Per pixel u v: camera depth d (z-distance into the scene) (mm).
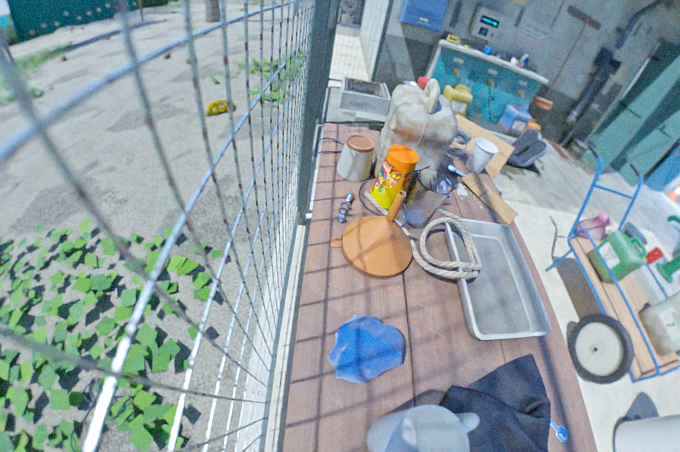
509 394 311
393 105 528
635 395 895
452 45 2309
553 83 2558
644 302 1029
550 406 274
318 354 345
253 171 377
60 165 68
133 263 121
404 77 2883
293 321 1127
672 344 723
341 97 2588
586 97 2530
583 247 1289
